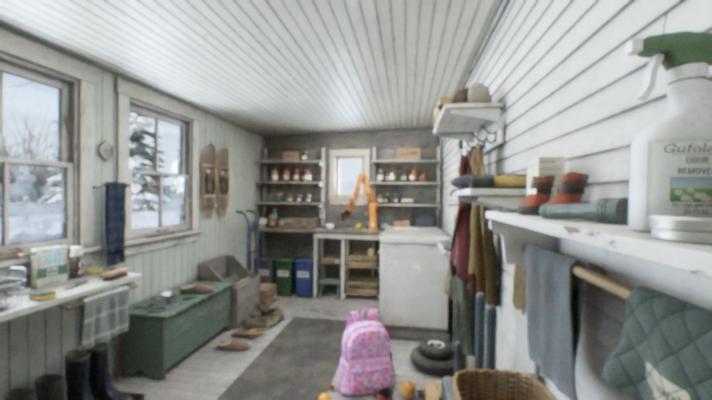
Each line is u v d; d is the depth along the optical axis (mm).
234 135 3928
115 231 2213
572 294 720
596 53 803
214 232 3544
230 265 3736
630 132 677
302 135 4657
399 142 4460
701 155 386
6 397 1589
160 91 2718
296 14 1633
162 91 2719
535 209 774
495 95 1749
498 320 1628
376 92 2889
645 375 451
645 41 413
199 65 2219
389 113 3624
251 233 4309
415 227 3948
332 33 1831
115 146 2324
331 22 1716
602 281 569
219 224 3641
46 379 1791
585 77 859
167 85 2582
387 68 2352
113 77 2301
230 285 3121
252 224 4417
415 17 1687
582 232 448
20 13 1556
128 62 2139
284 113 3520
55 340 1936
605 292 759
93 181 2143
